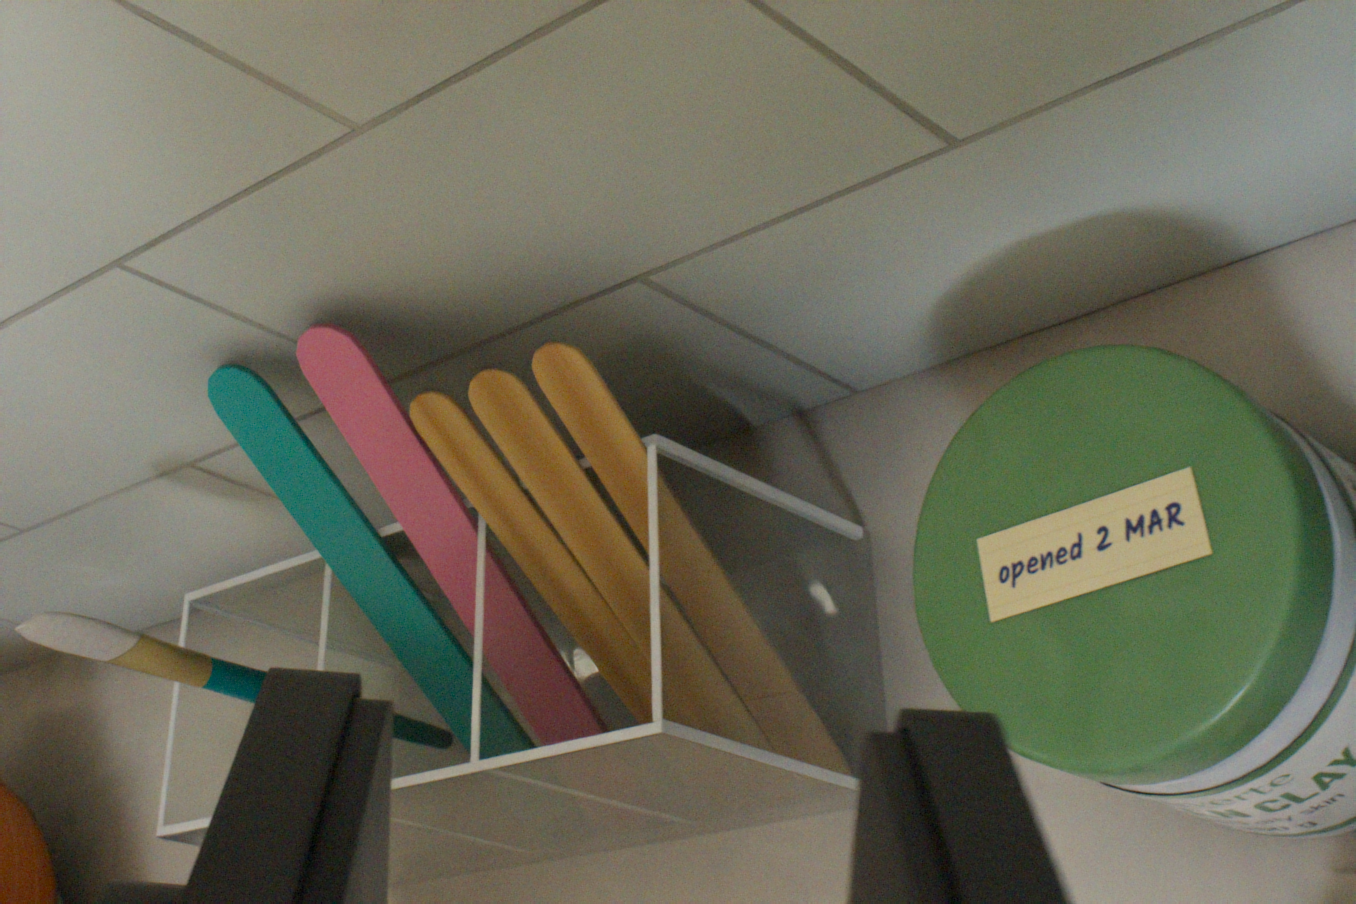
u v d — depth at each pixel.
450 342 0.519
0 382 0.551
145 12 0.391
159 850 0.681
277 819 0.086
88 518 0.645
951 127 0.421
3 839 0.657
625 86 0.410
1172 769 0.339
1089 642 0.353
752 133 0.425
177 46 0.401
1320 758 0.353
